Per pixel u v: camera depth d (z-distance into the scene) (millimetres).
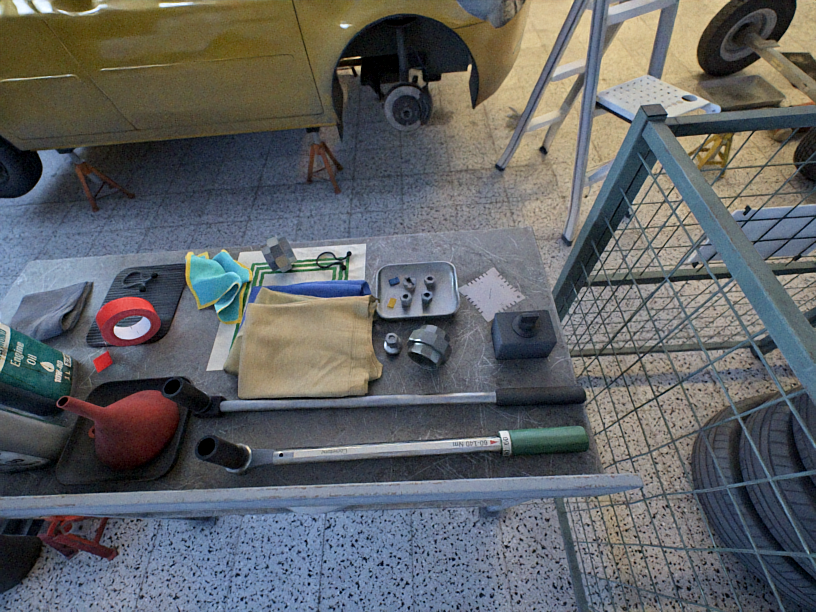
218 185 2262
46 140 1848
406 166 2227
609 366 1455
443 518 1216
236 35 1452
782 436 941
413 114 1809
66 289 724
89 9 1374
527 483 406
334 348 584
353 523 1227
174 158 2454
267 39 1467
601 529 1167
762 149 2075
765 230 849
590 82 1349
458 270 687
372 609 1102
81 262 772
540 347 544
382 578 1141
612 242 1792
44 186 2391
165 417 546
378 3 1368
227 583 1163
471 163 2197
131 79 1583
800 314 389
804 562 900
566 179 2060
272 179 2255
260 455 509
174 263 747
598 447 1298
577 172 1587
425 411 548
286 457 501
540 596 1089
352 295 652
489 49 1544
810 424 869
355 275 697
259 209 2114
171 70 1552
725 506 1061
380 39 1772
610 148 2177
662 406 1358
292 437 542
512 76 2703
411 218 1984
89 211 2218
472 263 693
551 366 572
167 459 534
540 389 527
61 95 1636
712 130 613
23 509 433
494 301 643
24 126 1761
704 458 1159
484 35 1488
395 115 1810
